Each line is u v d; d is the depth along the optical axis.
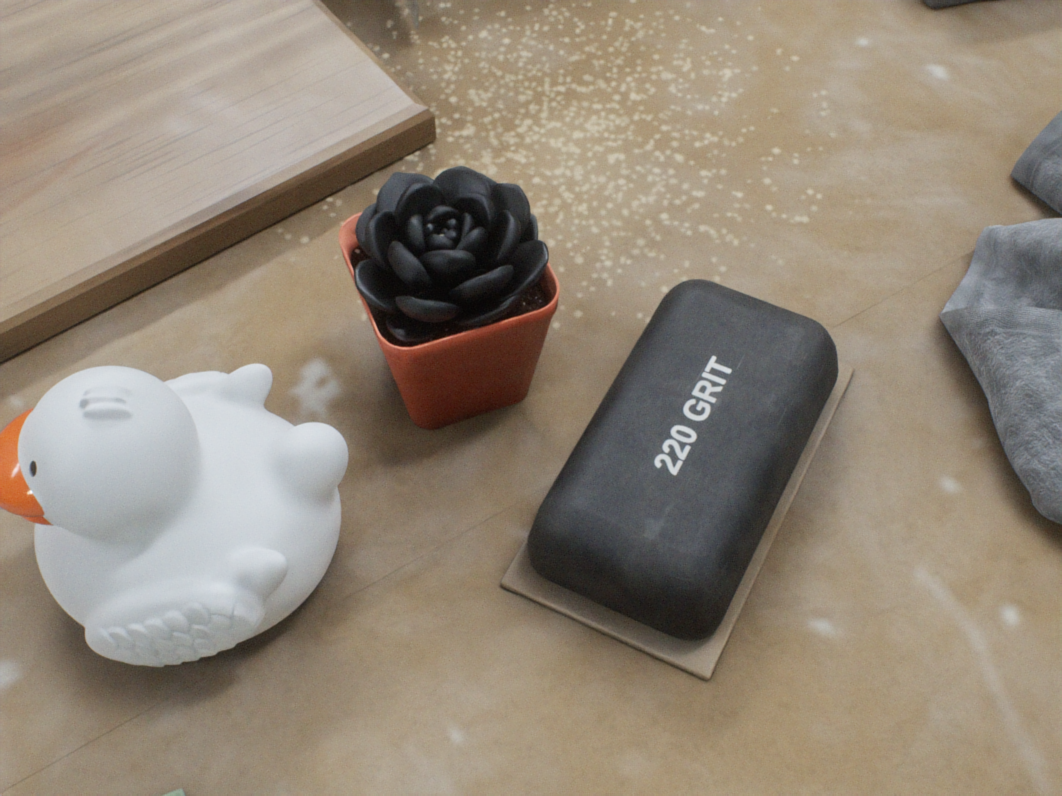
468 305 0.425
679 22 0.579
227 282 0.499
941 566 0.434
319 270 0.502
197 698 0.409
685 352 0.440
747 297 0.455
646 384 0.433
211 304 0.493
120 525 0.371
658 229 0.514
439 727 0.404
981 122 0.545
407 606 0.426
